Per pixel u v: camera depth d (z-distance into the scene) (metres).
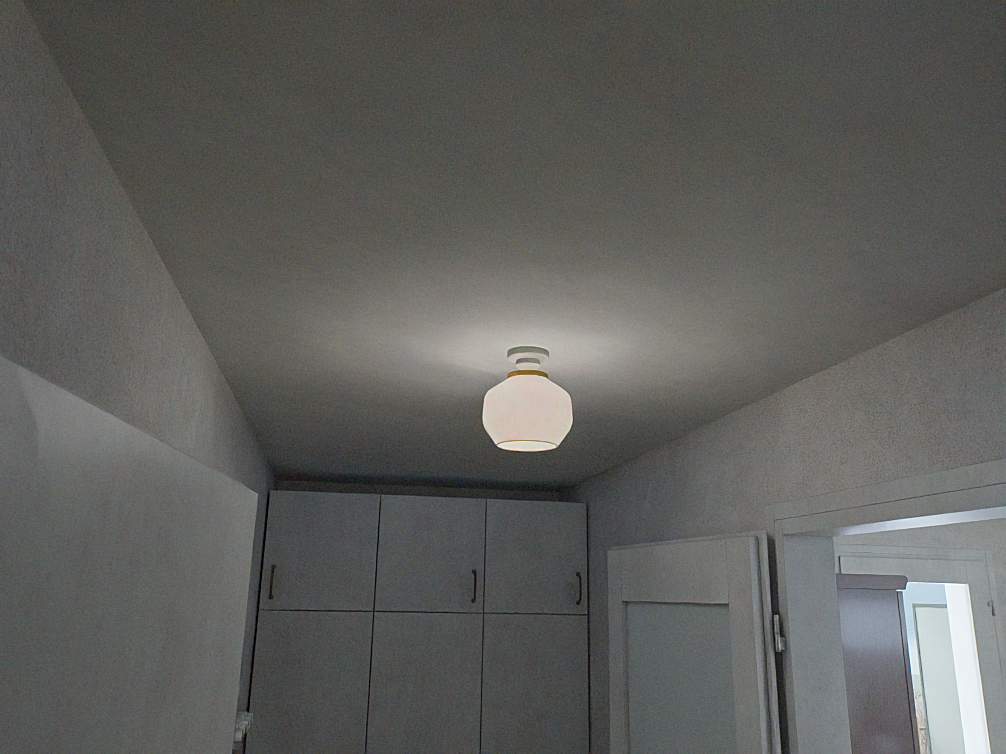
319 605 3.622
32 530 0.682
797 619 2.134
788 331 1.776
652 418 2.655
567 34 0.855
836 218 1.252
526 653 3.737
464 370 2.134
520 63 0.903
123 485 0.867
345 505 3.748
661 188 1.169
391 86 0.948
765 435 2.331
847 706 2.226
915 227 1.277
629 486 3.418
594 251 1.385
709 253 1.385
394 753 3.533
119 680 0.878
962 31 0.843
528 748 3.639
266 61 0.909
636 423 2.736
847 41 0.860
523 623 3.768
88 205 1.059
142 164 1.135
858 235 1.308
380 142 1.065
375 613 3.658
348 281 1.541
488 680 3.678
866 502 1.845
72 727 0.772
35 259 0.900
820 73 0.911
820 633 2.136
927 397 1.691
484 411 1.898
